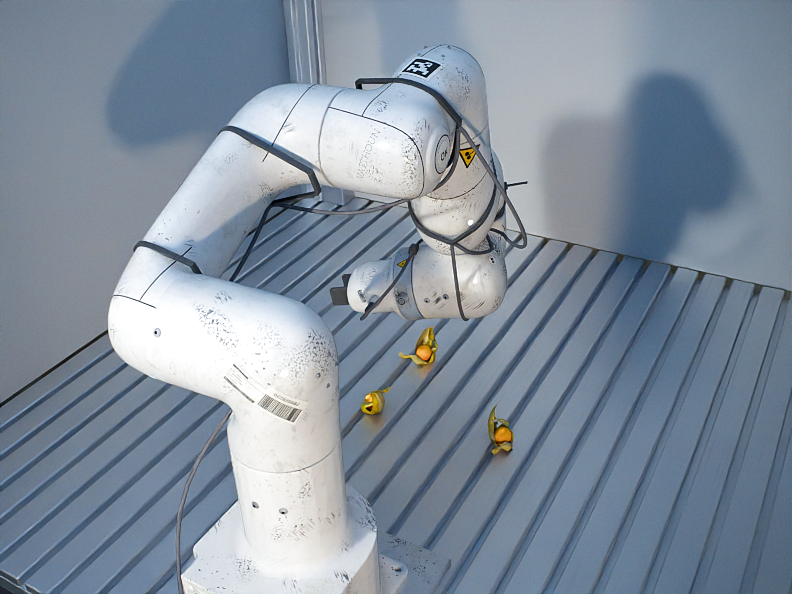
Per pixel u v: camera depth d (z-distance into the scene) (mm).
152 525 777
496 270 838
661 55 1024
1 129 856
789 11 930
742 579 703
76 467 846
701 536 744
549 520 767
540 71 1111
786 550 727
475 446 855
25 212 907
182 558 749
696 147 1057
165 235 599
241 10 1137
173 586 717
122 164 1015
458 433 874
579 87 1095
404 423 889
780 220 1048
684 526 755
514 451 847
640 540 743
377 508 787
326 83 1288
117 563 739
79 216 975
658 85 1043
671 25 1001
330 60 1266
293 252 1216
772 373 940
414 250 858
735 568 713
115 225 1029
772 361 960
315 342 535
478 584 709
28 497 816
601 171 1136
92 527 777
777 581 699
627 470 819
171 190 1102
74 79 922
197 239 613
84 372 996
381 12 1185
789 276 1076
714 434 858
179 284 568
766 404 895
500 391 930
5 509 799
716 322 1031
